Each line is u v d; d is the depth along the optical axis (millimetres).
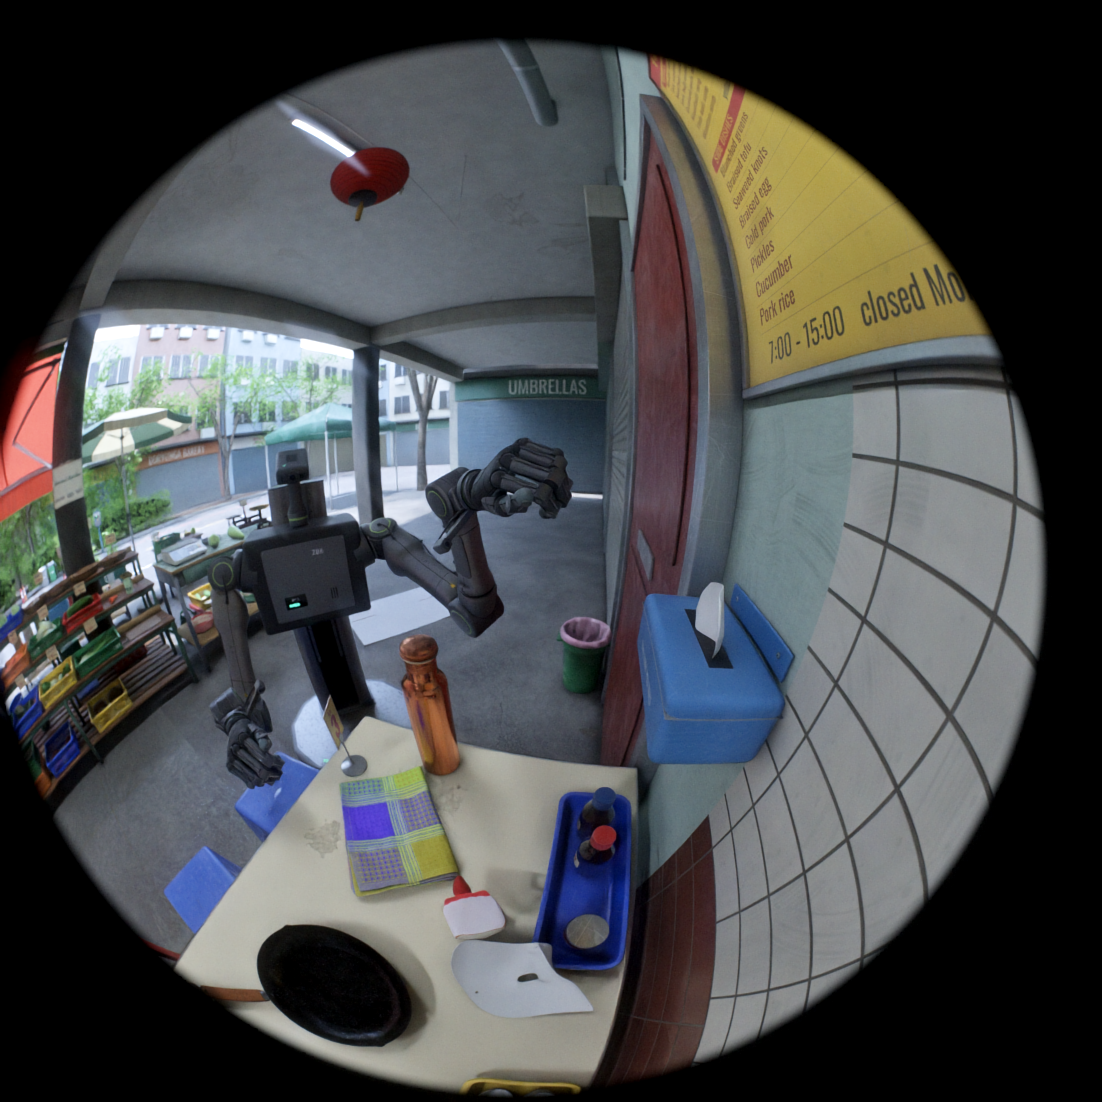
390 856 353
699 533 391
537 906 299
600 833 321
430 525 5450
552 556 3969
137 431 1972
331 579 886
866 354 88
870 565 125
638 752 551
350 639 1173
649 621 355
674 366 518
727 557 391
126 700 851
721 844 220
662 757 240
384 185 483
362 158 342
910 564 87
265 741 350
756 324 233
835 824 90
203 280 1167
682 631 311
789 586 232
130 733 812
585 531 5114
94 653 653
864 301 69
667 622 330
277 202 763
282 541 769
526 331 4733
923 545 76
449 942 233
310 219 1140
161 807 565
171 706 1179
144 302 684
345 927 219
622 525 1598
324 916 225
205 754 993
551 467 375
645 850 445
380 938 217
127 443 1973
